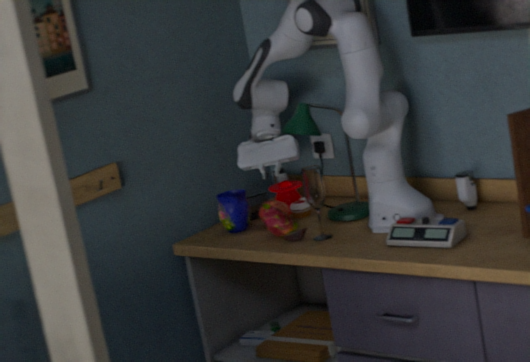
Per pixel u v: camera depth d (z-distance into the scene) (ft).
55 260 7.336
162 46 12.113
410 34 11.692
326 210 12.345
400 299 10.515
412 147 12.079
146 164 11.972
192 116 12.460
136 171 11.870
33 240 7.394
